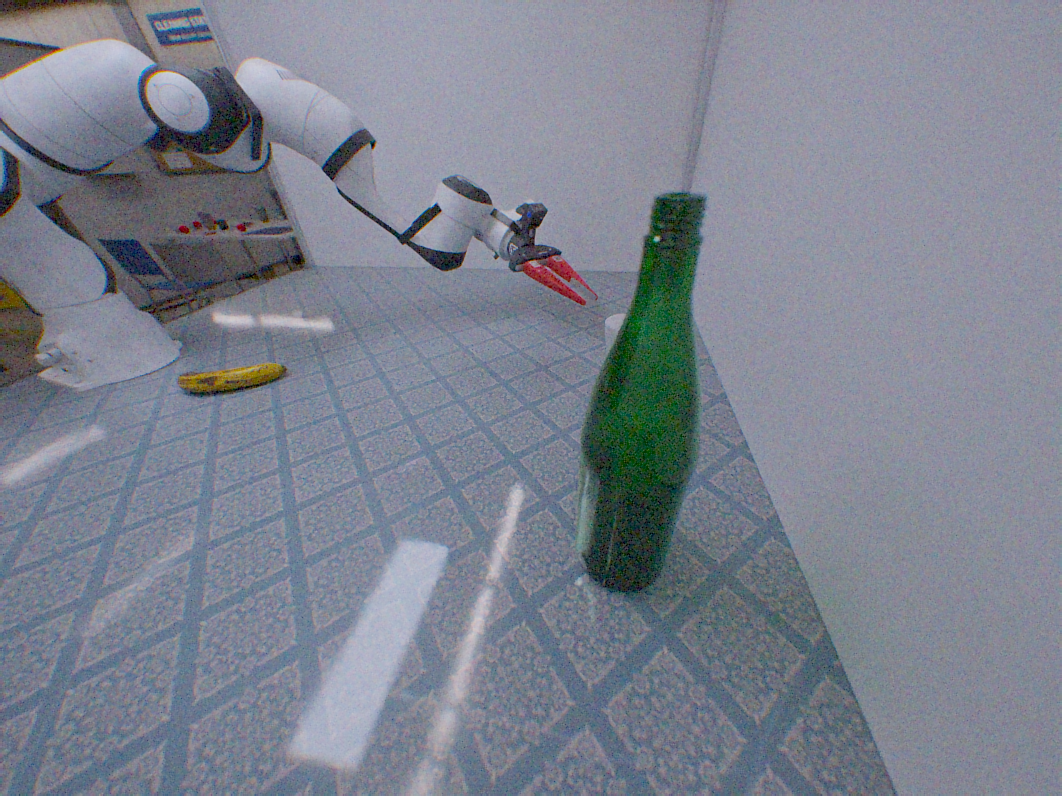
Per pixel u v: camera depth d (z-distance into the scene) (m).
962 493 0.192
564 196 1.029
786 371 0.385
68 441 0.520
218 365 0.697
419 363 0.677
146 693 0.270
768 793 0.219
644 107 0.883
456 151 1.010
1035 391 0.163
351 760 0.237
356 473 0.449
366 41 0.903
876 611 0.242
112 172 2.777
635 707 0.254
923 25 0.241
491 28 0.848
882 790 0.218
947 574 0.197
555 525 0.378
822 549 0.303
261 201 4.084
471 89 0.922
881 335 0.257
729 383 0.551
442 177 1.056
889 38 0.272
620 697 0.259
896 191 0.253
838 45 0.337
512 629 0.298
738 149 0.595
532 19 0.827
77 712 0.262
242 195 3.876
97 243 2.840
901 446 0.233
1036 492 0.160
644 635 0.291
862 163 0.291
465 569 0.342
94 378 0.638
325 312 0.913
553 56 0.858
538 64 0.871
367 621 0.307
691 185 0.942
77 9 3.993
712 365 0.637
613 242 1.078
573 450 0.471
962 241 0.203
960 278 0.202
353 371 0.661
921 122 0.237
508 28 0.843
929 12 0.237
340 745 0.243
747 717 0.248
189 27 3.870
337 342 0.765
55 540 0.383
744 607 0.306
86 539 0.383
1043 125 0.168
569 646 0.287
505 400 0.569
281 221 3.178
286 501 0.416
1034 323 0.166
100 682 0.277
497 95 0.920
